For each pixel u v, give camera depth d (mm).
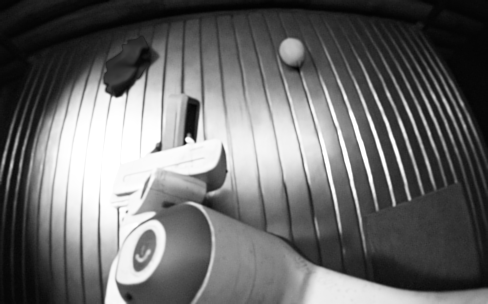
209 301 100
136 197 214
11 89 1022
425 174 445
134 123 509
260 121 503
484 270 332
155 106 525
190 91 538
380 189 437
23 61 592
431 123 498
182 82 563
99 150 485
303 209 429
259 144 483
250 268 126
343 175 453
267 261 144
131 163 315
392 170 452
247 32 615
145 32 632
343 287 125
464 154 459
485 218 385
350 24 646
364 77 552
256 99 525
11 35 686
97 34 852
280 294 144
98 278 377
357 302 109
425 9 753
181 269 102
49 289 357
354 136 486
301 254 186
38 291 357
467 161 451
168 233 118
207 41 603
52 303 348
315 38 607
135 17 804
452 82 559
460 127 492
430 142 476
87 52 616
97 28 817
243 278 119
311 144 481
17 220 415
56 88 566
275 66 563
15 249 386
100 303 356
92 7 712
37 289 356
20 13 592
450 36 902
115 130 503
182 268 102
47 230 410
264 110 514
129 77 537
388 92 534
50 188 449
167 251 108
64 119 525
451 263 353
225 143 485
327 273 146
